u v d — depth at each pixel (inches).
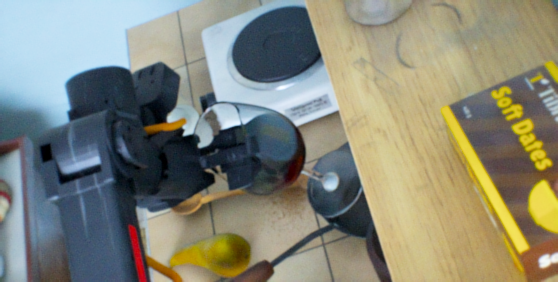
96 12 79.45
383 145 30.09
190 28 66.67
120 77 34.23
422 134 29.90
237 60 58.28
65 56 82.15
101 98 33.66
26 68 82.29
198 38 65.74
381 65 32.29
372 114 31.04
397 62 32.16
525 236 24.49
